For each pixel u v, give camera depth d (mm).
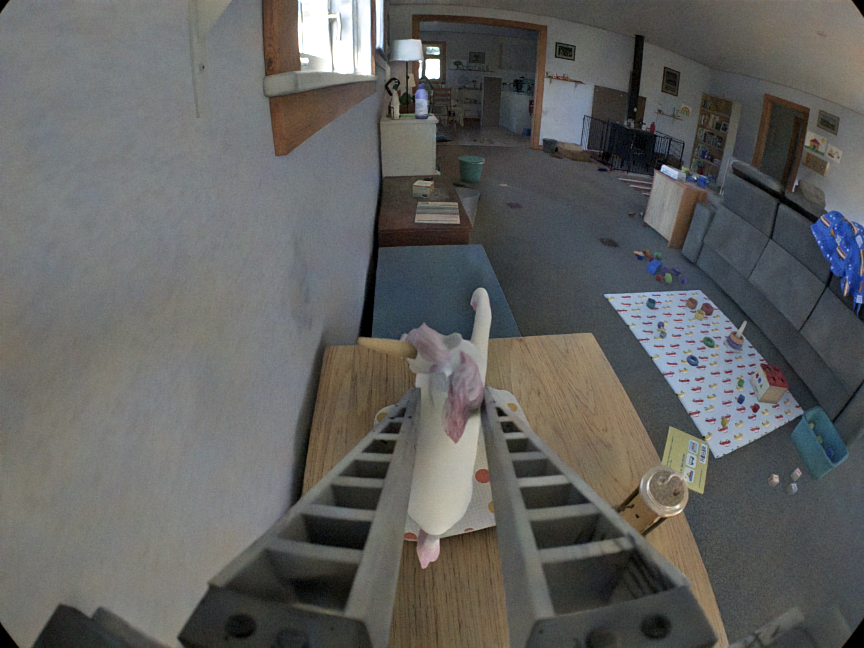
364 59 1487
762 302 1715
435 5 4045
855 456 874
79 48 69
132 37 101
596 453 390
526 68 7317
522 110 6747
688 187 2330
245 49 239
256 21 245
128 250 138
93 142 99
